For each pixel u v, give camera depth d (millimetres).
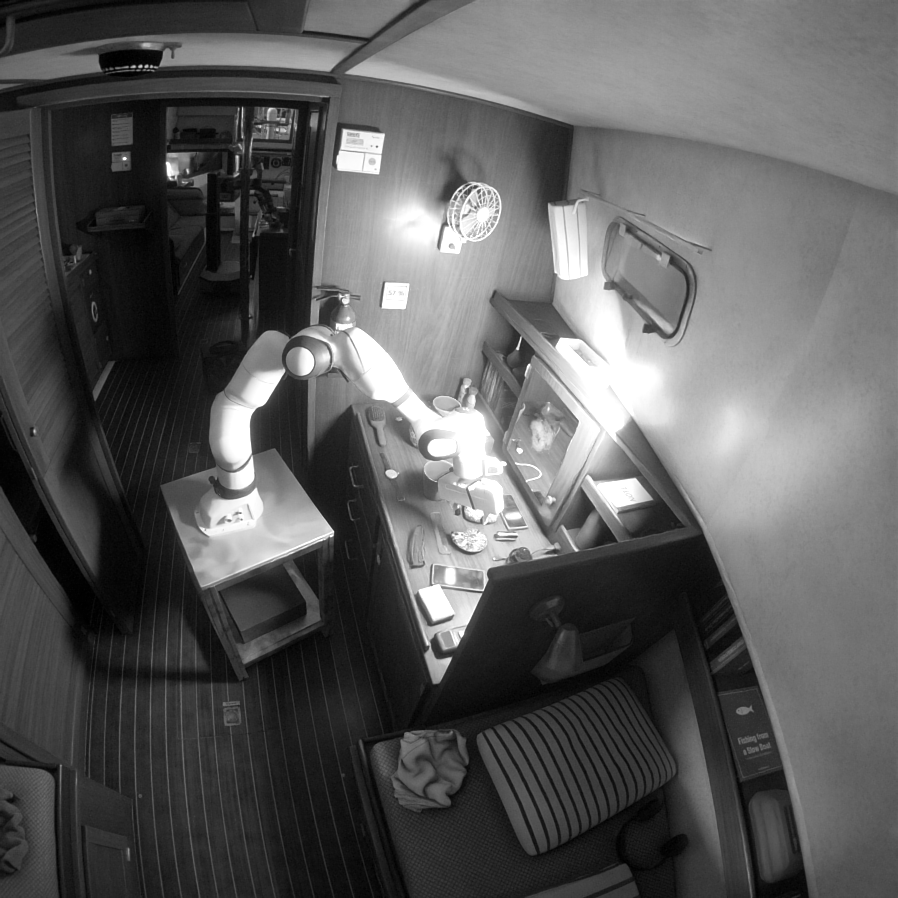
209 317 3772
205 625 1704
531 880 792
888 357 385
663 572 916
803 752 441
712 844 802
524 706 1172
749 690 844
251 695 1534
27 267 858
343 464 1957
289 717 1522
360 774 1028
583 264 1266
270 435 2718
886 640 353
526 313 1587
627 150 975
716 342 767
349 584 2040
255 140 5505
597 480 1261
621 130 981
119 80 791
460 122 1190
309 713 1539
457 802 927
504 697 1173
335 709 1575
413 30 402
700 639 909
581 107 800
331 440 1850
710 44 224
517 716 1138
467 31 393
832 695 420
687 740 1061
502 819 907
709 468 822
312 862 1118
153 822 1061
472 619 775
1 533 937
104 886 677
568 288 1540
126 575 1615
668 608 1129
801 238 515
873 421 414
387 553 1298
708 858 784
